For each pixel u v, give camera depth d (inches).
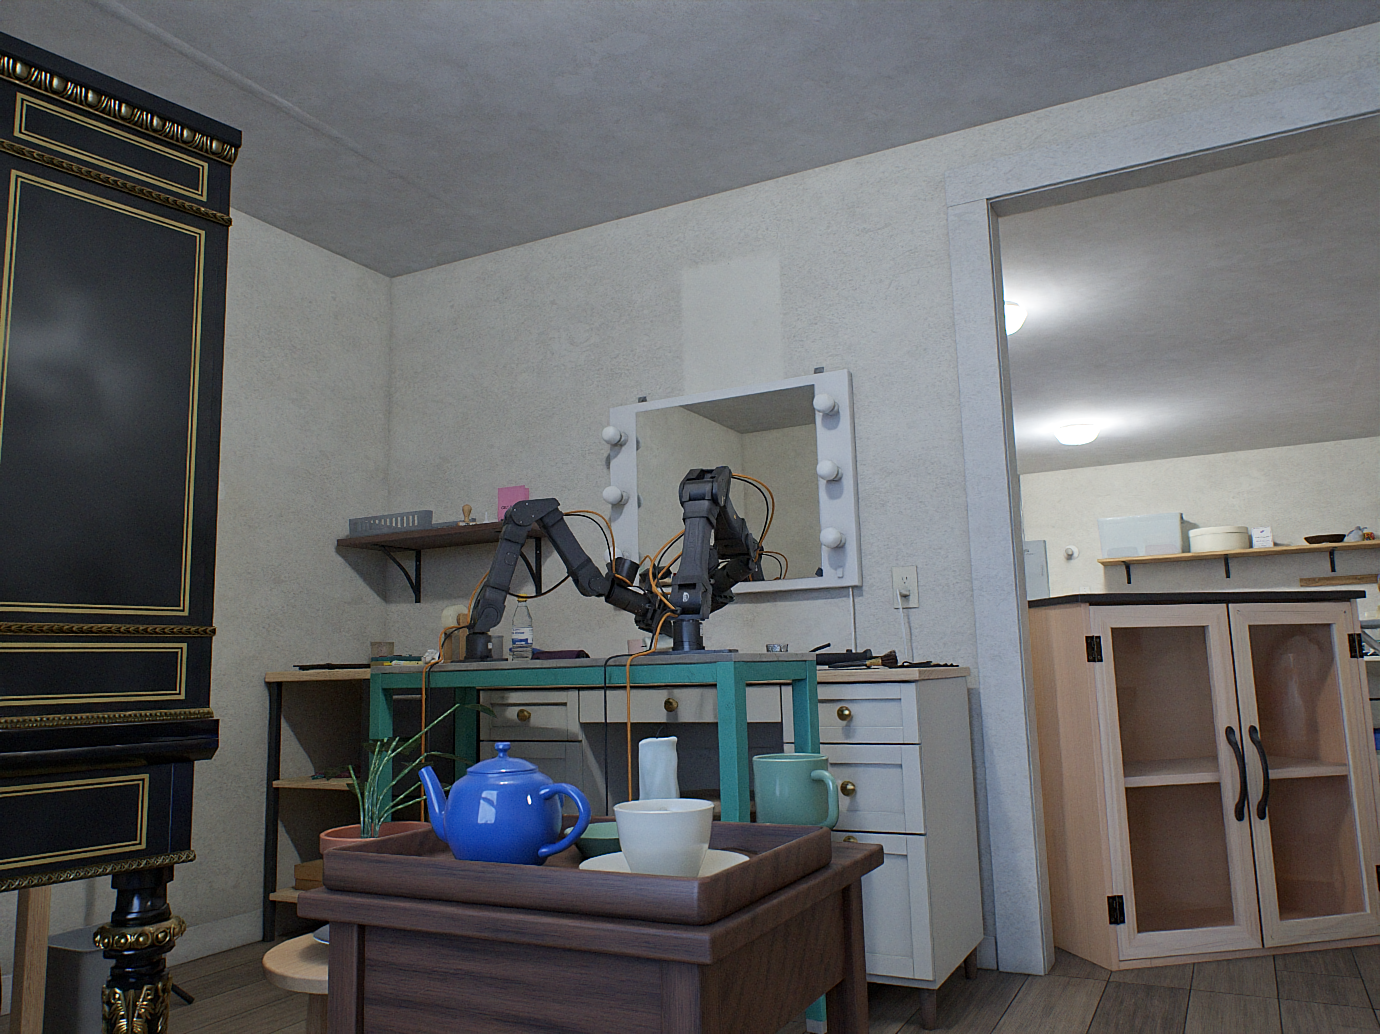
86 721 36.84
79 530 37.66
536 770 39.40
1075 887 108.73
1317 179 130.96
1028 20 96.85
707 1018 30.70
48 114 38.44
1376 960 103.71
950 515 111.92
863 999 42.43
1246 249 152.93
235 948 120.53
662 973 31.11
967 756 103.73
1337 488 291.39
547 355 139.81
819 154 121.10
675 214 132.95
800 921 38.46
